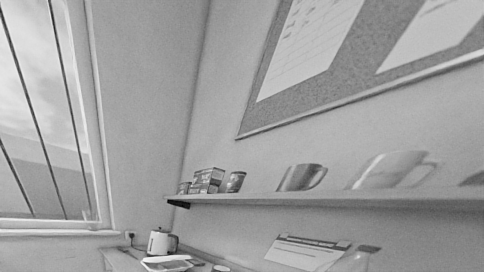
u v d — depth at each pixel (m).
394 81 0.321
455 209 0.294
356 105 0.374
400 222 0.366
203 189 0.664
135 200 0.907
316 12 0.380
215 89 0.642
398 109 0.333
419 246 0.354
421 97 0.310
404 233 0.366
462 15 0.260
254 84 0.521
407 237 0.364
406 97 0.322
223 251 0.832
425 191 0.231
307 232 0.515
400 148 0.342
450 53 0.275
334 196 0.309
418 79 0.306
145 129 0.718
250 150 0.593
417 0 0.286
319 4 0.373
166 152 0.827
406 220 0.359
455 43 0.269
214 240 0.865
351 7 0.340
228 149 0.663
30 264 0.836
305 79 0.423
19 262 0.803
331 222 0.462
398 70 0.317
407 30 0.299
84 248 0.934
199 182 0.676
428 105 0.306
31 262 0.832
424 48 0.291
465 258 0.316
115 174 0.772
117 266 0.719
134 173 0.813
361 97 0.361
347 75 0.368
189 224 1.007
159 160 0.835
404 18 0.299
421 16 0.286
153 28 0.548
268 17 0.459
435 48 0.283
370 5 0.323
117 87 0.593
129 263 0.771
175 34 0.582
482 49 0.254
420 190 0.234
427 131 0.314
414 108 0.318
